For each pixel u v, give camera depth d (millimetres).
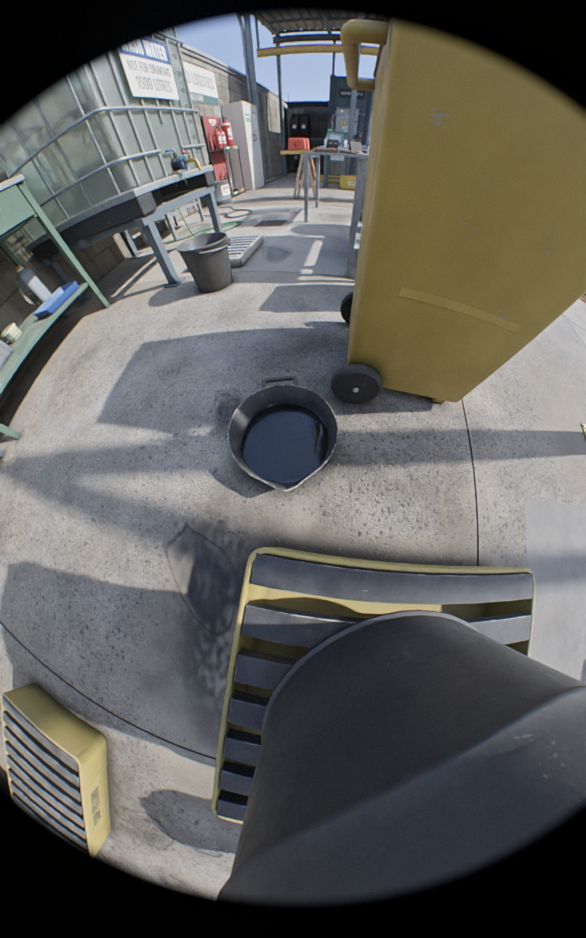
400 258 288
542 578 490
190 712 379
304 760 119
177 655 443
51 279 884
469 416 709
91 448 667
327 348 817
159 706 376
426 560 539
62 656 391
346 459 648
